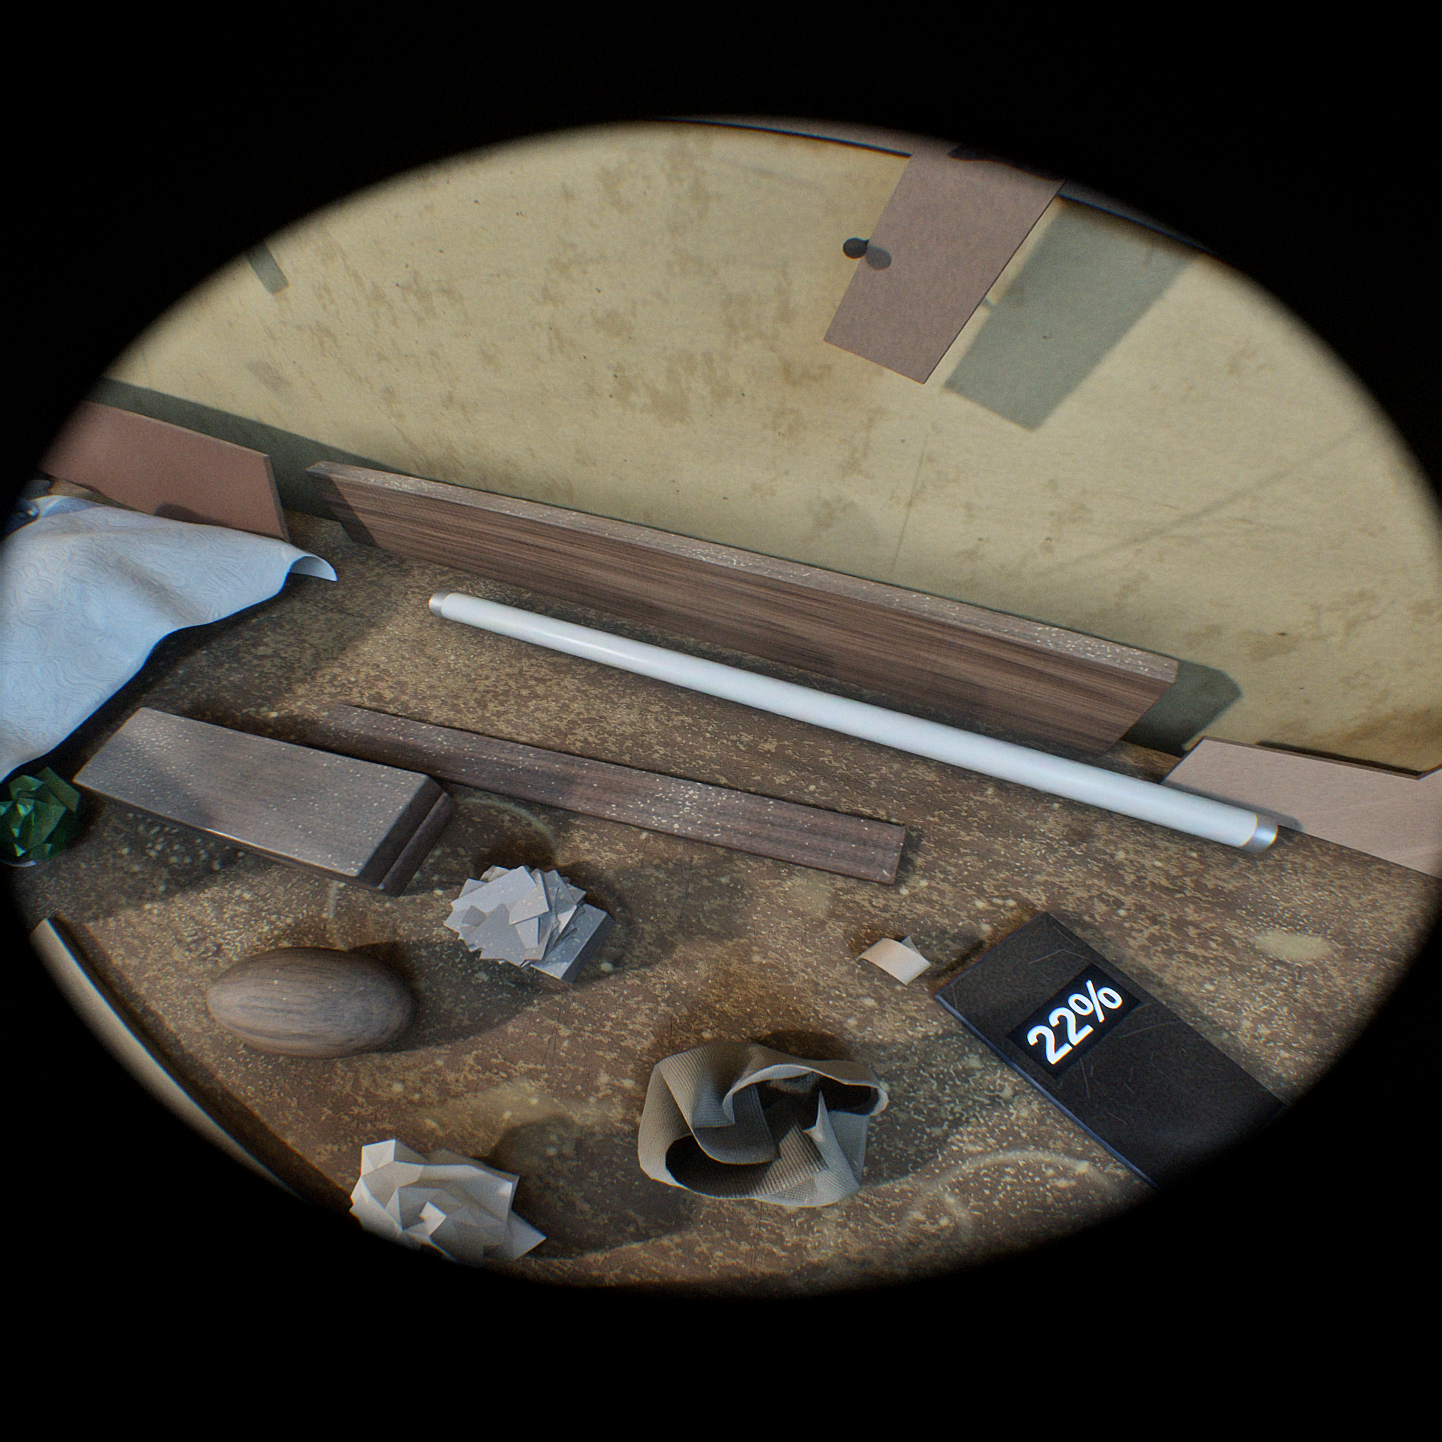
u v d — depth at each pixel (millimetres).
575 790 361
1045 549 326
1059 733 370
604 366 342
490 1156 241
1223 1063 245
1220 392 223
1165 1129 228
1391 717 304
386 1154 215
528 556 452
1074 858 329
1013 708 369
